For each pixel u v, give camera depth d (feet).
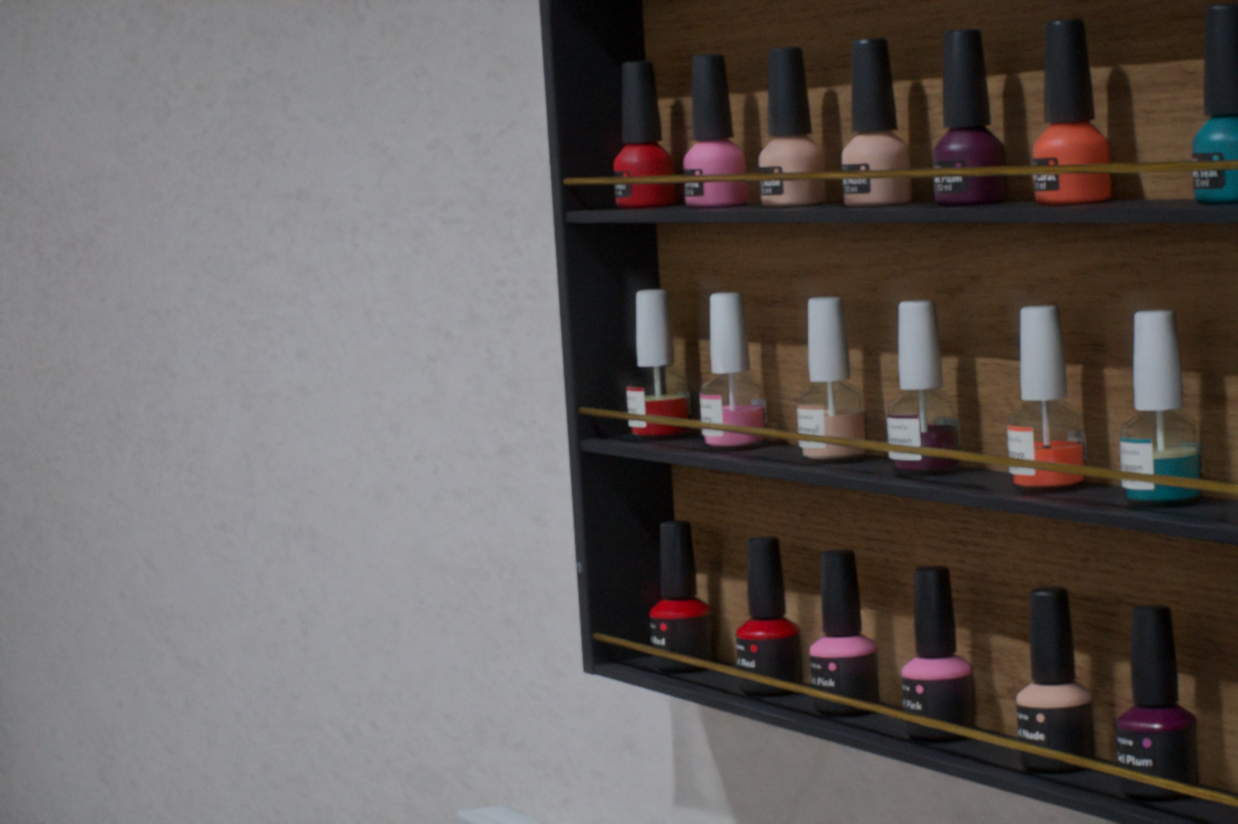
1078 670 4.483
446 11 6.213
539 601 6.111
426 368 6.483
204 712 7.960
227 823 7.890
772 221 4.770
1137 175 4.240
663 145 5.432
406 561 6.684
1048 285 4.451
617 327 5.461
